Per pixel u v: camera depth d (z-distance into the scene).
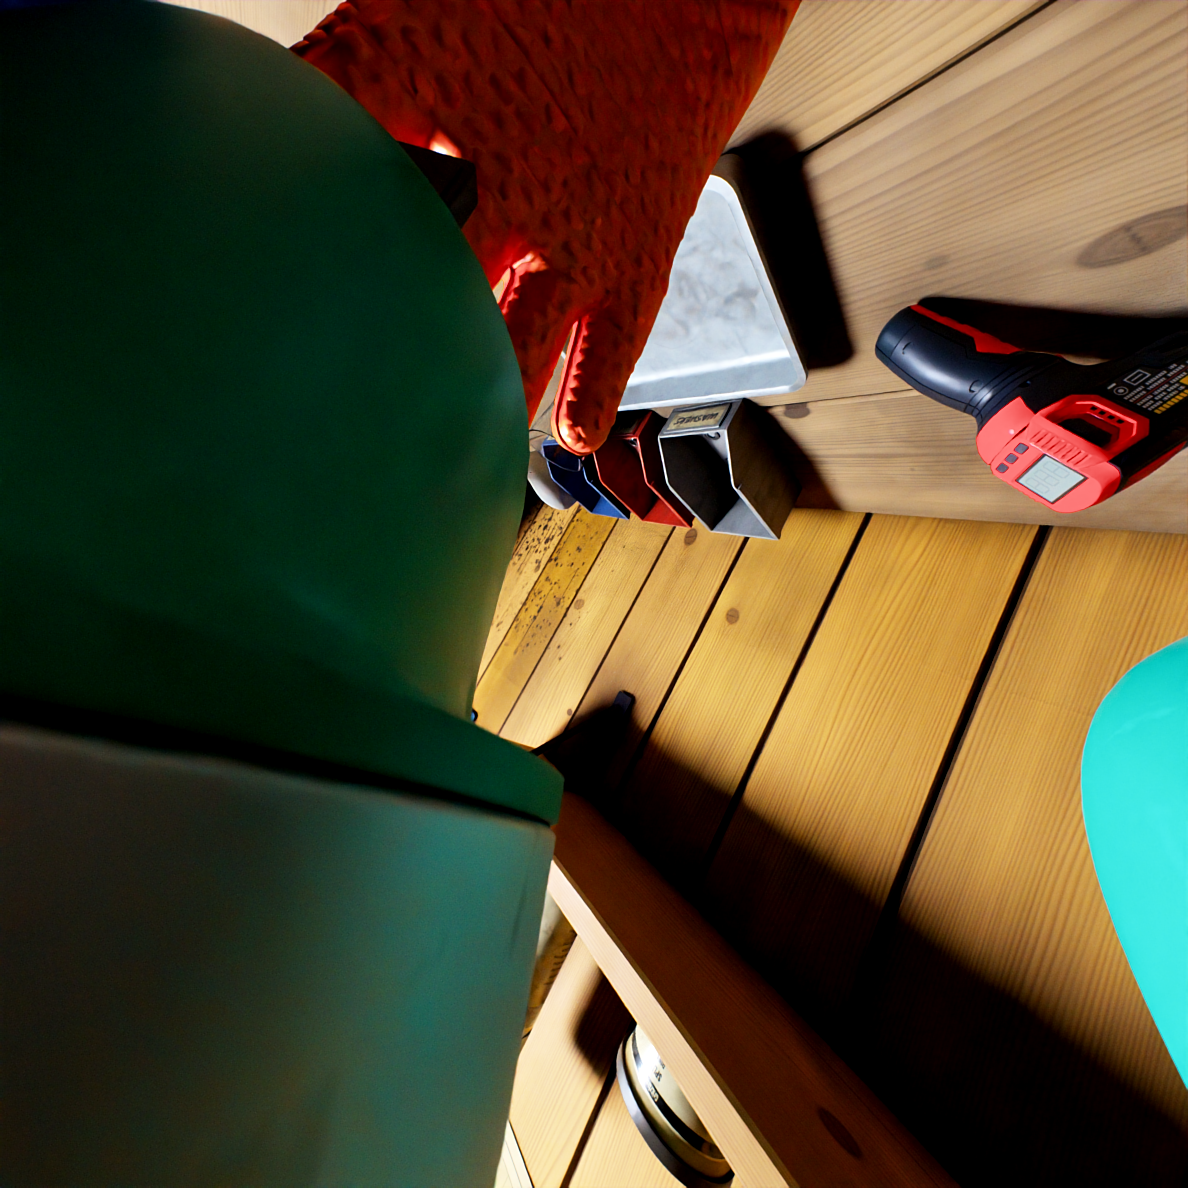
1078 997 0.295
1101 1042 0.285
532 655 0.831
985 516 0.433
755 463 0.479
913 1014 0.333
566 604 0.834
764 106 0.243
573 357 0.172
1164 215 0.213
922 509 0.468
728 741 0.512
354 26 0.112
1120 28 0.179
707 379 0.428
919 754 0.395
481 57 0.125
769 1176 0.229
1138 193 0.211
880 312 0.307
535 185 0.139
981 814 0.355
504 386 0.051
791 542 0.577
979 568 0.430
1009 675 0.382
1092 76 0.190
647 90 0.152
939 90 0.210
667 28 0.151
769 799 0.456
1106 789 0.086
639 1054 0.327
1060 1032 0.294
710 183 0.255
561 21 0.134
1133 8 0.175
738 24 0.166
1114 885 0.087
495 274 0.147
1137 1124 0.269
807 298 0.323
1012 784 0.352
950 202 0.240
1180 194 0.206
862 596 0.488
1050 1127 0.284
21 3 1.904
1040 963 0.309
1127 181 0.209
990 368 0.256
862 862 0.387
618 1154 0.411
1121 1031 0.282
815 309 0.328
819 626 0.505
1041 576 0.398
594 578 0.814
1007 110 0.206
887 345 0.291
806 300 0.325
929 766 0.387
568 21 0.135
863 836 0.395
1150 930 0.082
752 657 0.540
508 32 0.128
